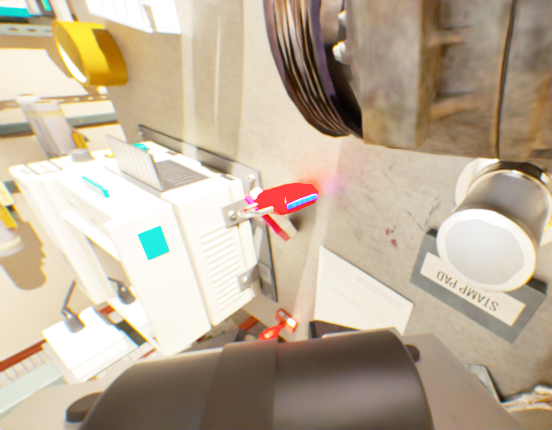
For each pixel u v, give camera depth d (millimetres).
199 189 402
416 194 287
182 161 479
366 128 103
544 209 197
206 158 471
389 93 95
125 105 556
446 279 289
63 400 62
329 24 130
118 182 405
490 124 110
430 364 78
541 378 293
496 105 103
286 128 350
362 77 97
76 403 59
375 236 341
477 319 288
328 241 393
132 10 367
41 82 1627
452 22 93
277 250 475
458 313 318
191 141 483
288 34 131
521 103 99
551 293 253
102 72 479
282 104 338
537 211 185
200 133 458
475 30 91
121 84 518
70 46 496
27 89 1596
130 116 564
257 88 350
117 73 494
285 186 364
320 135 325
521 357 296
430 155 262
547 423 311
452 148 134
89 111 1809
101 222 371
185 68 411
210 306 463
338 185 341
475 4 89
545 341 274
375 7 87
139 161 386
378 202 318
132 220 337
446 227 183
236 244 465
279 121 352
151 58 446
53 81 1659
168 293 399
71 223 408
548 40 85
